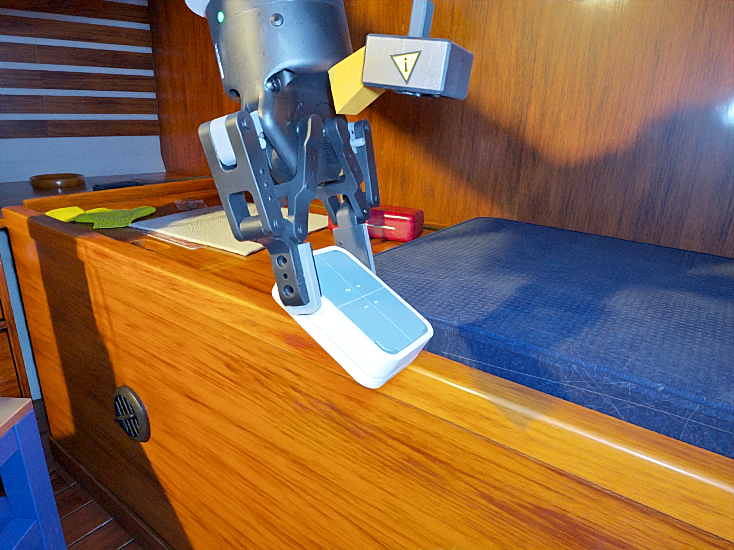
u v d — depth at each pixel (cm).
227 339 55.6
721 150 69.9
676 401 32.9
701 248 74.4
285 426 53.0
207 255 73.0
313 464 51.7
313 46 24.0
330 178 28.4
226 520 66.7
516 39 83.1
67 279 79.6
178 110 144.3
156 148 154.0
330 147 28.5
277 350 50.5
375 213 83.7
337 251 31.3
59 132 135.1
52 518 70.4
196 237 80.4
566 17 77.7
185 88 139.9
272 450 55.7
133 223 88.0
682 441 33.2
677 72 70.8
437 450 40.9
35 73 127.8
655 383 33.7
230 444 61.0
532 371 38.9
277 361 51.0
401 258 58.5
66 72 132.2
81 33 132.0
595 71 77.2
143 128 149.3
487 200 93.5
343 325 25.8
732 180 70.0
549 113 82.9
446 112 94.1
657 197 76.3
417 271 53.5
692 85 70.1
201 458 66.6
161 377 67.8
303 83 26.0
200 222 90.7
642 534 32.0
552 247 63.6
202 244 78.4
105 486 93.3
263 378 53.2
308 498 53.7
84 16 131.3
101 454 90.3
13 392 98.5
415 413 41.3
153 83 147.6
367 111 104.8
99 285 72.6
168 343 64.1
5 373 96.5
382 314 27.9
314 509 53.6
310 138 25.3
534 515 36.7
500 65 85.8
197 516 72.0
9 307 94.6
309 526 55.0
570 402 35.4
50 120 132.9
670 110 72.5
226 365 57.0
